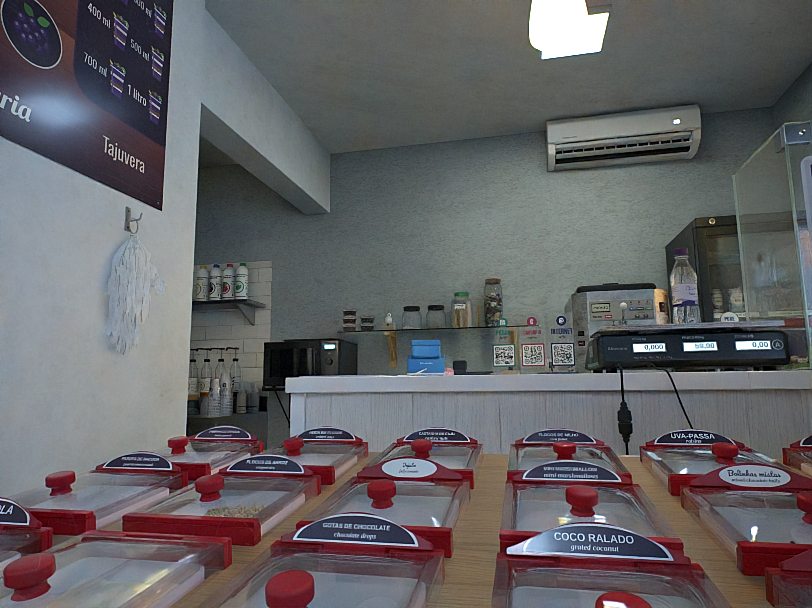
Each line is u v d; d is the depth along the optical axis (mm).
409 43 2558
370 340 3533
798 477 571
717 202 3183
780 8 2345
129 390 1606
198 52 2030
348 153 3748
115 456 1541
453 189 3547
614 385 1227
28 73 1309
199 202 3958
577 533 417
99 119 1527
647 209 3264
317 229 3722
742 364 1266
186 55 1955
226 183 3929
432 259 3515
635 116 3147
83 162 1465
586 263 3299
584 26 1613
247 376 3687
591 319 2676
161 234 1778
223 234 3878
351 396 1382
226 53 2457
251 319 3686
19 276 1269
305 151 3331
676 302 1399
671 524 544
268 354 3249
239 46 2566
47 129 1356
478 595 408
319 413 1394
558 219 3372
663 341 1306
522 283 3367
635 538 408
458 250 3485
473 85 2927
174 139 1866
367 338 3539
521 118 3301
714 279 3046
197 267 3886
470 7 2317
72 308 1414
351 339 3562
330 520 461
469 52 2633
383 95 3019
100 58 1540
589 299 2694
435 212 3553
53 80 1380
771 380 1160
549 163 3317
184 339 1876
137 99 1685
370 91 2976
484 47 2595
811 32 2510
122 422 1573
